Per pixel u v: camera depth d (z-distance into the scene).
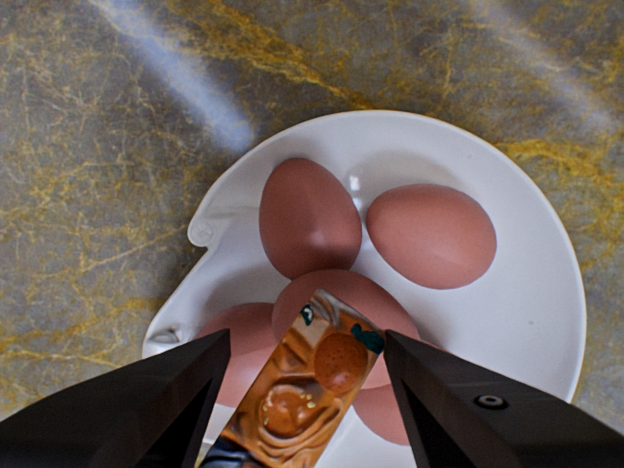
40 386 0.320
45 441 0.068
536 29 0.299
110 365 0.317
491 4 0.300
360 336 0.126
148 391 0.088
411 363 0.115
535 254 0.272
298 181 0.236
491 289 0.290
